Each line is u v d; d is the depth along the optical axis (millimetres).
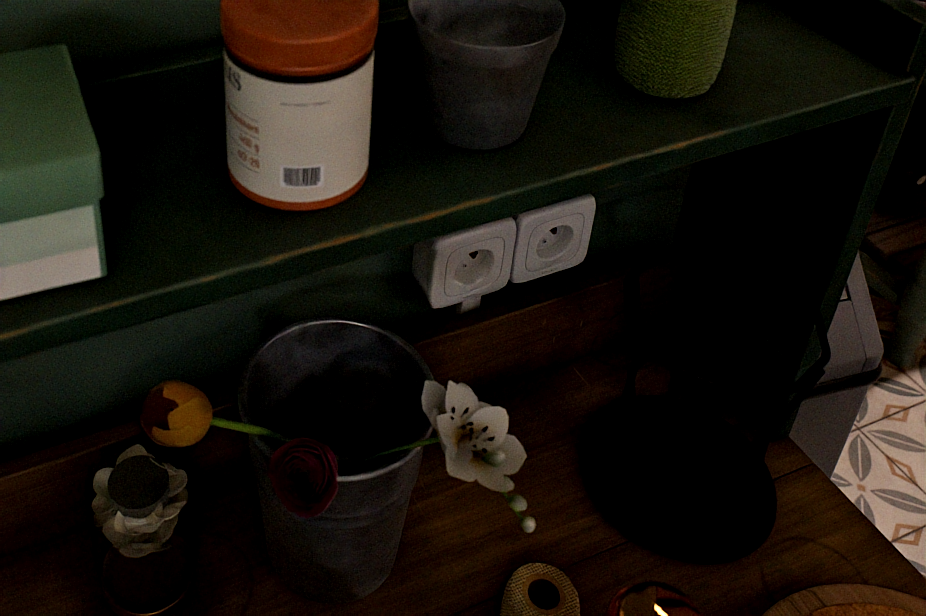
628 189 1033
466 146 690
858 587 820
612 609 599
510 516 923
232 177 663
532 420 1010
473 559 889
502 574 878
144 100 720
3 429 871
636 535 898
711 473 945
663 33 718
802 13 845
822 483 951
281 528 821
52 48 634
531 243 950
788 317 935
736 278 989
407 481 797
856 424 2073
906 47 770
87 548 898
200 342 909
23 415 872
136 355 887
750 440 990
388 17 772
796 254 912
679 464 953
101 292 583
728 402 1028
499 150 692
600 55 792
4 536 877
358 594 854
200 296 597
